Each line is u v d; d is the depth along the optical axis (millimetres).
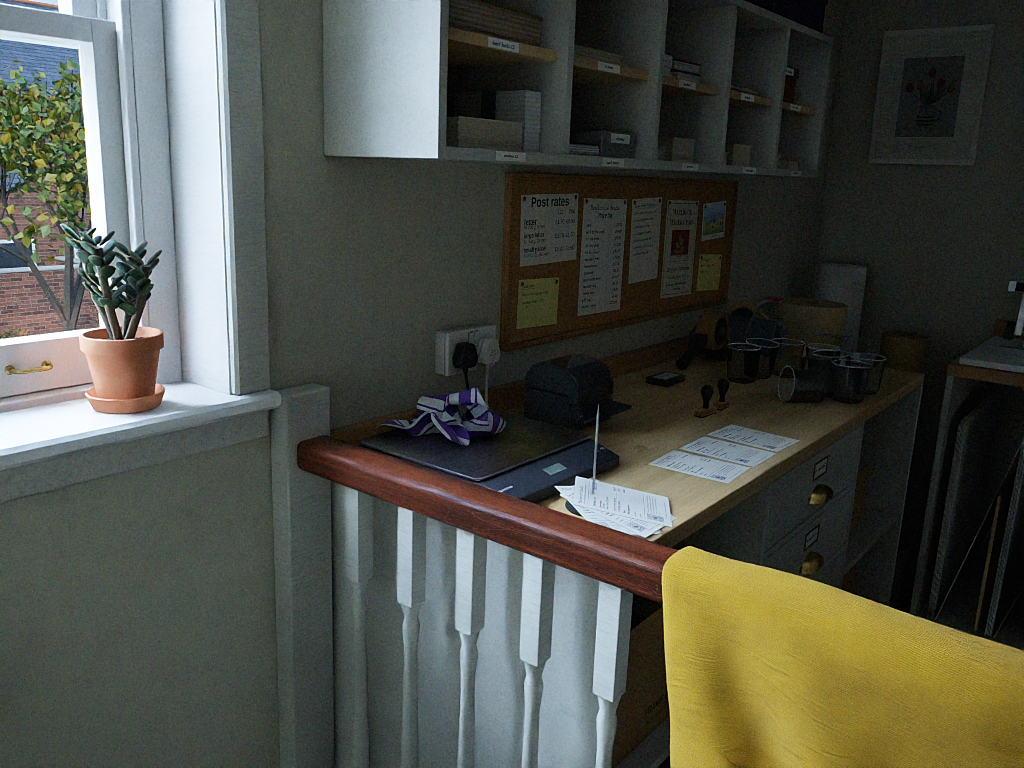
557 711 1229
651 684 1400
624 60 1699
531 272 1845
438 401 1549
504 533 1119
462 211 1661
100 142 1251
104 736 1255
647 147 1698
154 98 1279
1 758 1141
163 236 1328
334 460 1319
